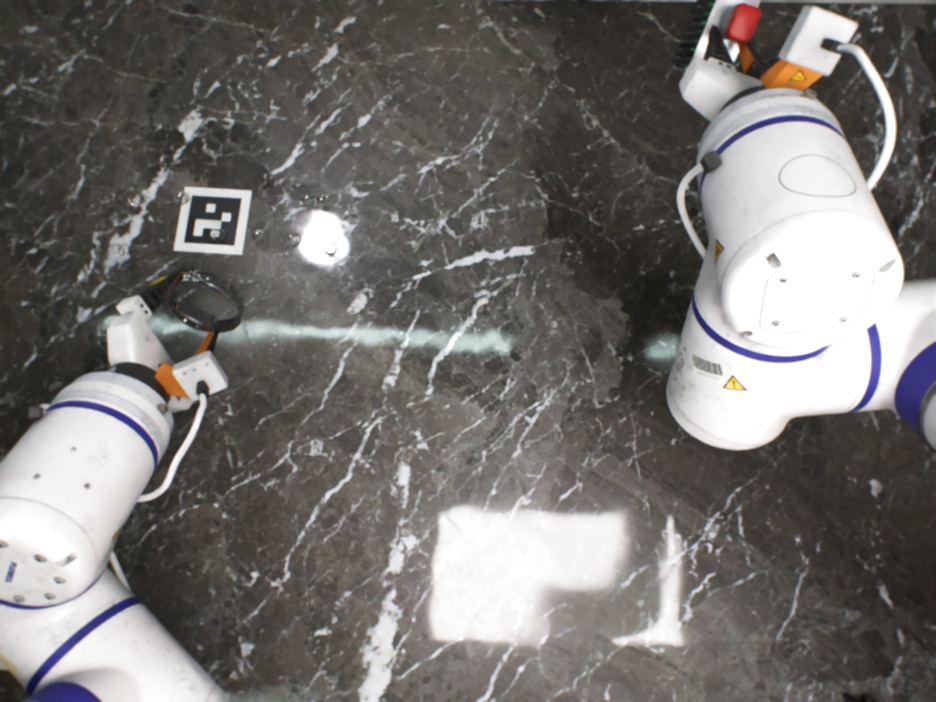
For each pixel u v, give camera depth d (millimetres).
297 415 864
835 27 448
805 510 829
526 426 857
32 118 967
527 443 852
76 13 1006
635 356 875
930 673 785
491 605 809
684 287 896
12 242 924
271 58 984
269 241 919
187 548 828
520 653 796
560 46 982
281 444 856
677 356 522
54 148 956
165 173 944
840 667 788
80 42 995
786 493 833
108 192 939
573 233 915
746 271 379
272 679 793
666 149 942
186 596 816
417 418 861
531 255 909
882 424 851
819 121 427
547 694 786
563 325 886
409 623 805
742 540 822
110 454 505
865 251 355
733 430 506
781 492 834
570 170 937
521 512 833
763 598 806
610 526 828
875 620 799
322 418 863
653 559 818
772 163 404
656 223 917
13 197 939
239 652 801
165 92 973
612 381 868
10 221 931
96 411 521
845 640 794
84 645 511
